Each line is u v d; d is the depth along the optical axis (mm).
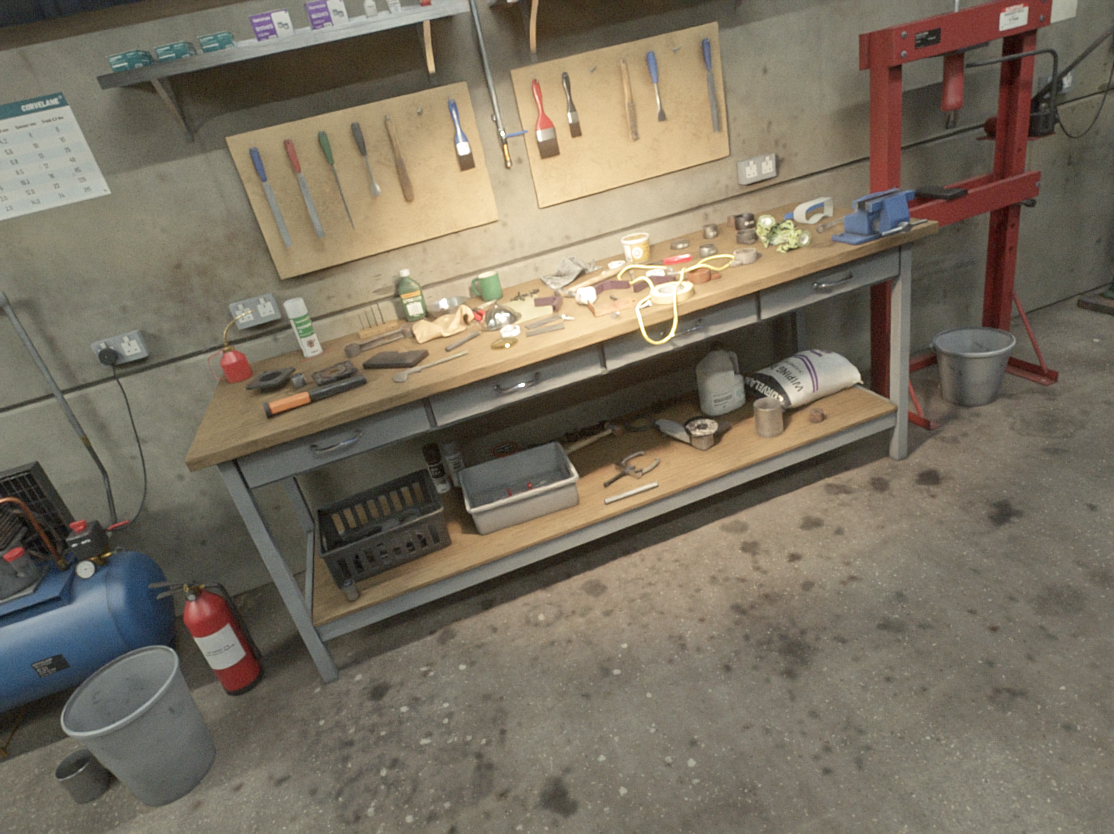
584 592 2308
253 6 2034
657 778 1658
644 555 2412
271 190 2165
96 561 2094
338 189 2254
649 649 2025
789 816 1512
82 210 2095
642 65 2397
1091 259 3436
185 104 2073
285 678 2248
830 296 2205
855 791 1529
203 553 2617
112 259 2167
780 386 2580
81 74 1973
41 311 2161
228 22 2030
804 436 2432
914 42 2297
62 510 2175
